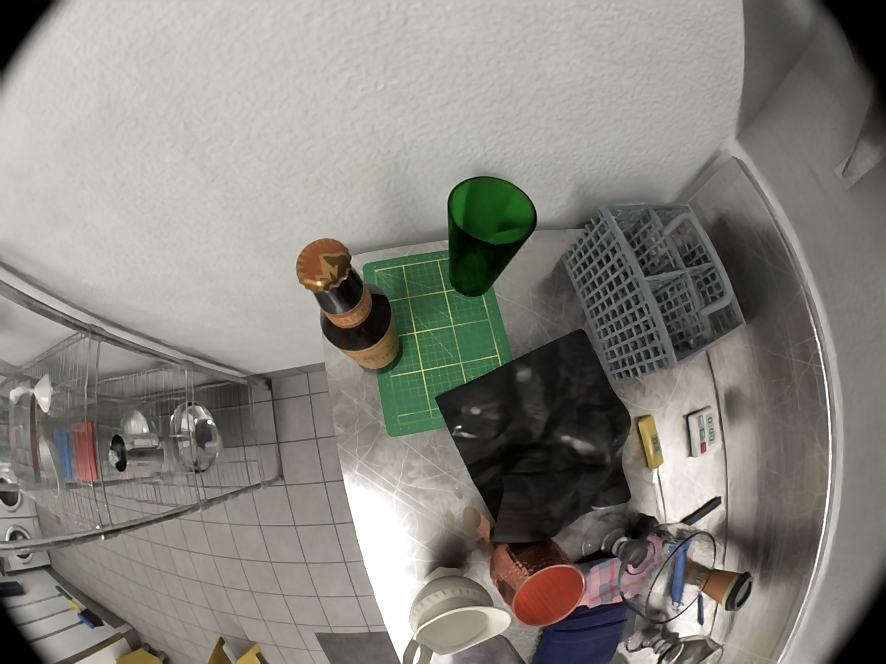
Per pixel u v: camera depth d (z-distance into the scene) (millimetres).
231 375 913
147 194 200
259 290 495
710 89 168
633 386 373
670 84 184
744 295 294
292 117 206
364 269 397
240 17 90
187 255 329
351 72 179
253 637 803
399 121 247
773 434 238
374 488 323
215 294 456
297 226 365
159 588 778
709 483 331
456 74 201
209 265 373
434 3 126
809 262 173
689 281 284
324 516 1077
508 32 157
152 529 911
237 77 141
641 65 170
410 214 405
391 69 185
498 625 180
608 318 395
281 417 1185
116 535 238
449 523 314
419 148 289
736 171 241
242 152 220
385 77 192
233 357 820
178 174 203
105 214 180
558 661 226
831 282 137
